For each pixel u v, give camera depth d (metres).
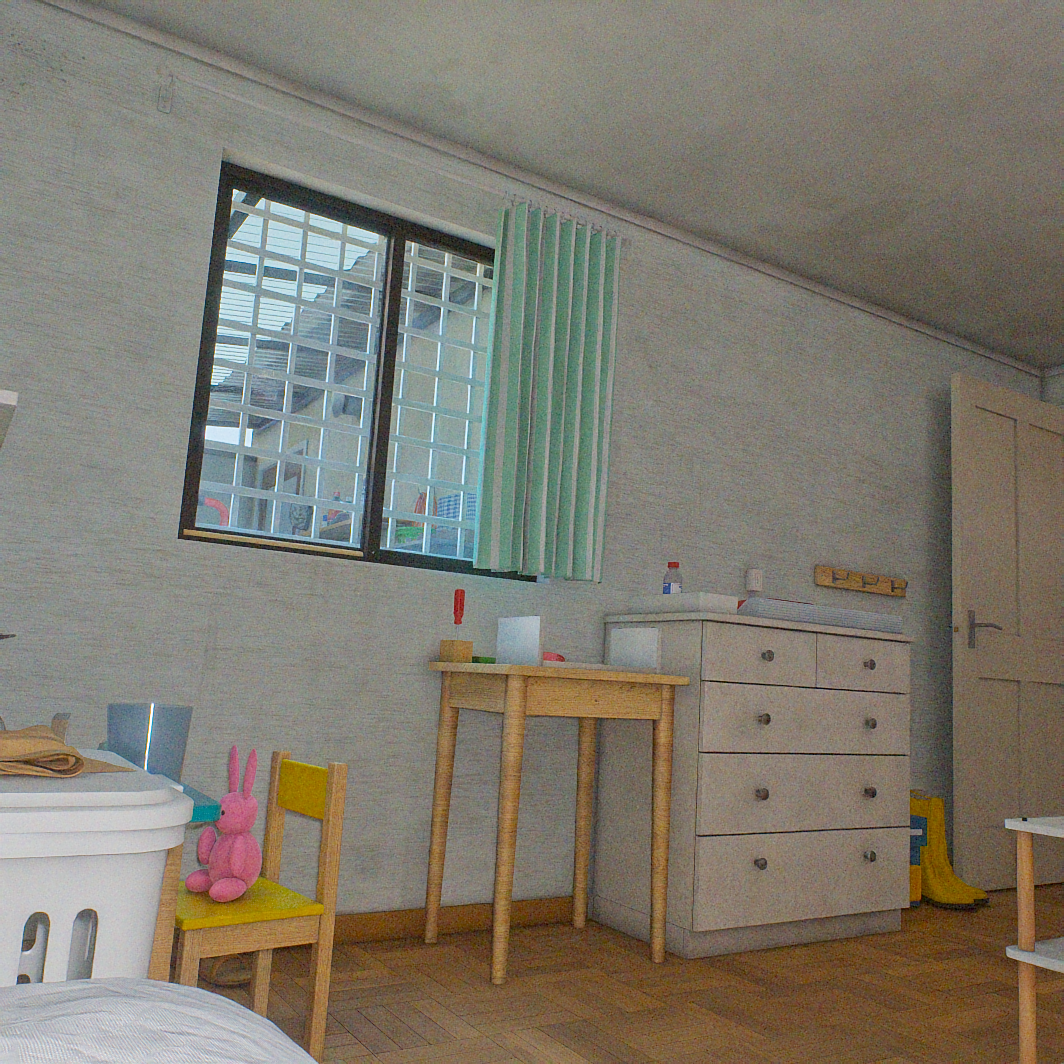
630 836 2.796
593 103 2.667
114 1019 0.422
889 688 3.019
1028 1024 1.735
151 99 2.445
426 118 2.787
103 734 2.247
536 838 2.843
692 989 2.284
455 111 2.744
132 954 0.783
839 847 2.833
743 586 3.387
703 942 2.568
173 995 0.500
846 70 2.462
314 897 2.475
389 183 2.788
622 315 3.209
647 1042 1.926
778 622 2.769
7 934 0.732
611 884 2.841
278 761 1.973
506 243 2.888
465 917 2.683
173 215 2.447
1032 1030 1.733
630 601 2.971
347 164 2.722
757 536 3.447
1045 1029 2.143
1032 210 3.097
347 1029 1.900
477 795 2.753
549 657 2.759
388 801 2.607
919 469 3.983
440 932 2.639
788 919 2.697
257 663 2.454
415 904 2.621
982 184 2.961
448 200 2.889
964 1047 2.001
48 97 2.314
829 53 2.400
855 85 2.520
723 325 3.456
